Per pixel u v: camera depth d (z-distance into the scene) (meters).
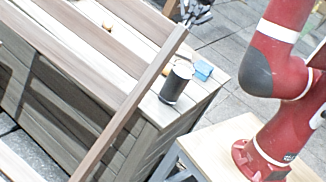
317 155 2.196
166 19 0.630
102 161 1.107
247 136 1.230
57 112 1.151
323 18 5.361
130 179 1.054
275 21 0.817
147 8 0.640
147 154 1.010
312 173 1.221
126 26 1.269
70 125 1.134
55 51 0.690
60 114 1.145
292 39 0.830
